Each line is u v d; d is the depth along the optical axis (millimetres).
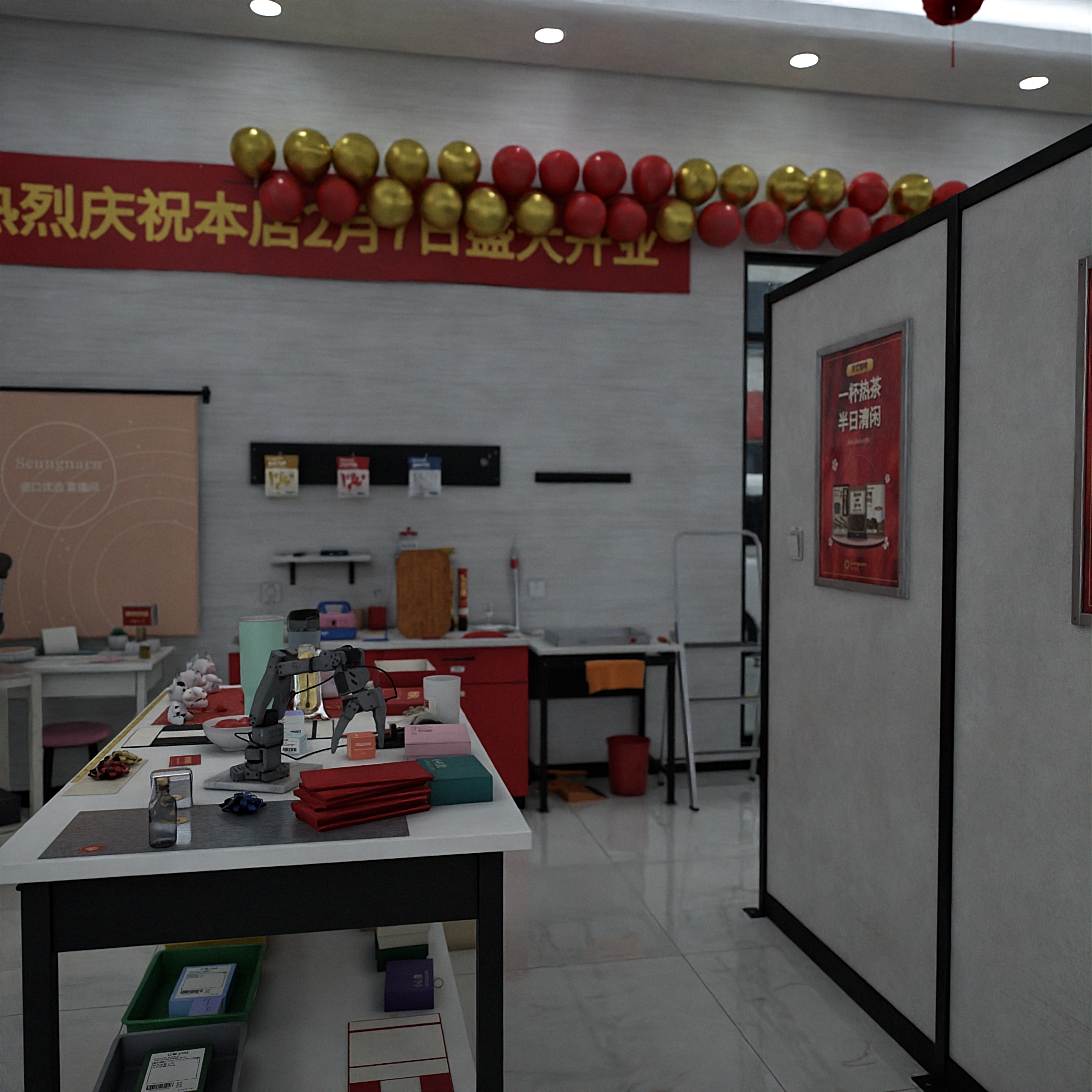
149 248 4666
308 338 4831
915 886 2515
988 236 2213
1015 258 2124
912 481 2518
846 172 5354
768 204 5015
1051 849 2026
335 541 4889
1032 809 2082
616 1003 2798
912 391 2515
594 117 5071
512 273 5004
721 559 5289
